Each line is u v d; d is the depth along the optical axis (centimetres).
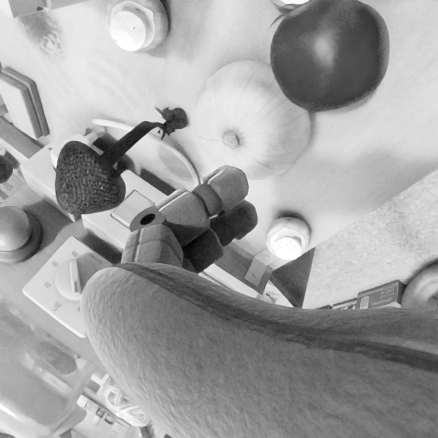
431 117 14.9
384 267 126.3
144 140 30.3
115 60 23.7
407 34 12.7
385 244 115.8
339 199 23.2
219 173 10.8
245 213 11.6
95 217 27.5
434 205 90.3
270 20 15.6
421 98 14.4
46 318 24.5
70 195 16.9
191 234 10.3
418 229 101.1
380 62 10.5
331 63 10.3
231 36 17.5
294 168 23.3
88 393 679.0
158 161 31.9
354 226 118.1
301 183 24.1
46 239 28.4
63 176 16.8
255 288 34.4
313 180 23.2
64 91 30.6
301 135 16.1
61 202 17.2
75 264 24.1
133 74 24.0
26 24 25.1
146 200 30.6
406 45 13.0
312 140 20.5
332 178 22.1
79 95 29.8
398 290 123.3
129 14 15.9
